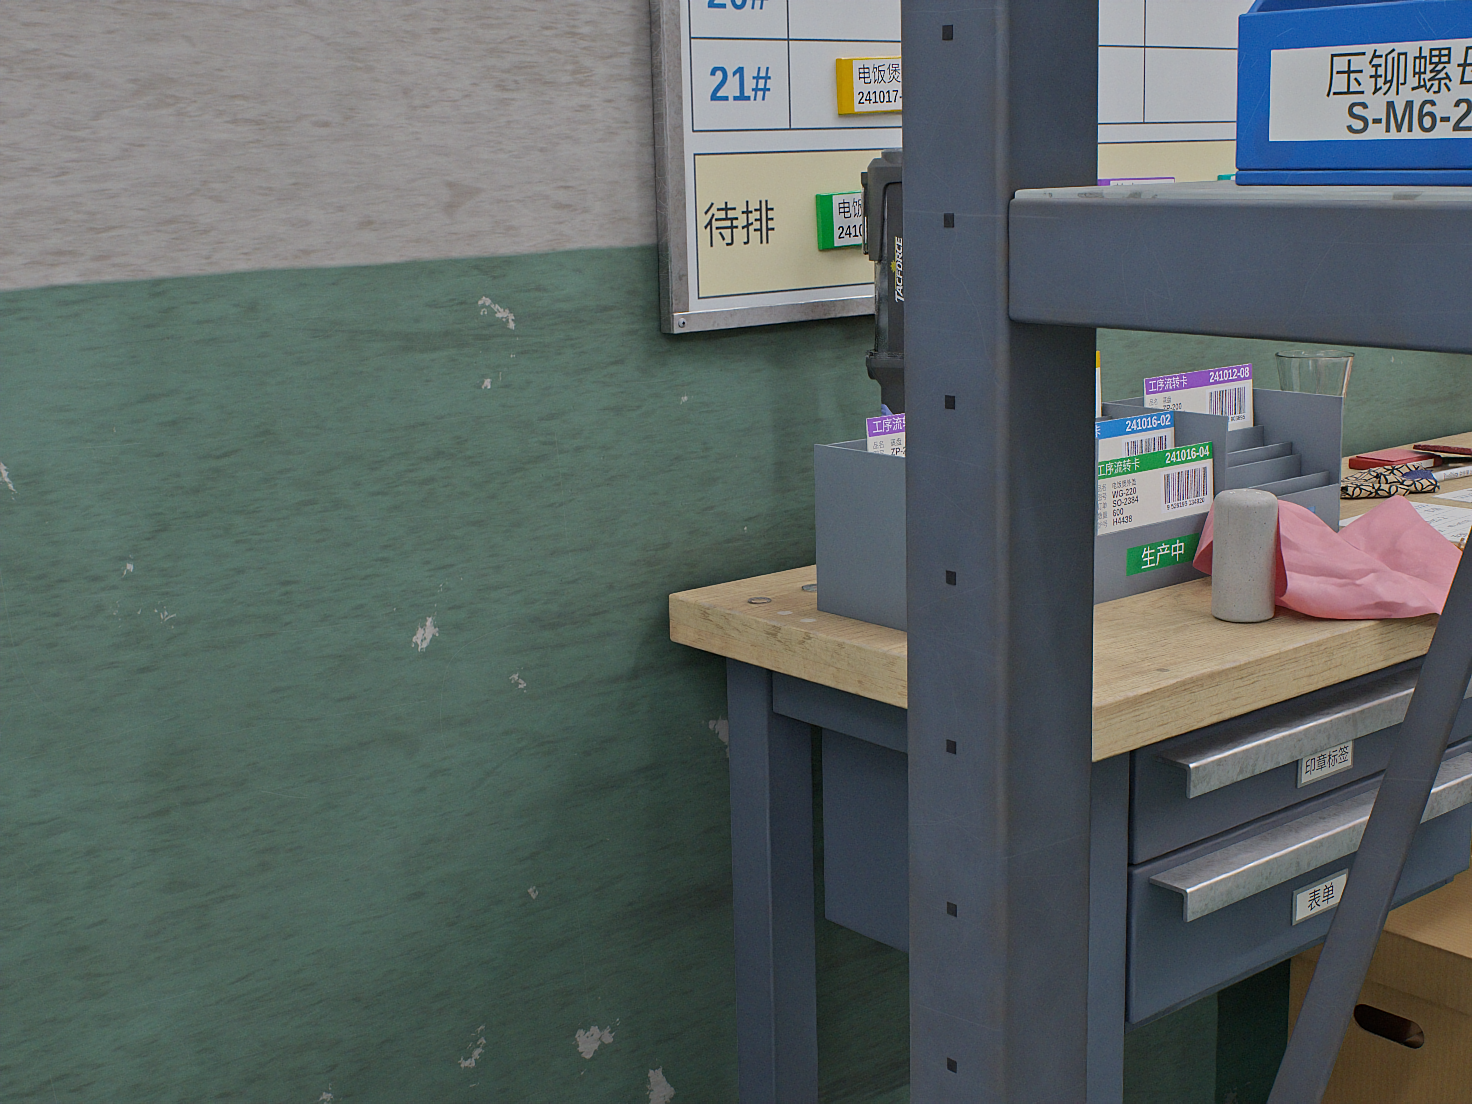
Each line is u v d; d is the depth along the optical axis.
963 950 0.573
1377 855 0.720
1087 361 0.547
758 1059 1.638
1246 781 1.422
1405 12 0.459
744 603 1.546
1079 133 0.532
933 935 0.583
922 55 0.532
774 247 1.600
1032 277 0.514
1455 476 2.004
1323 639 1.397
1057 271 0.507
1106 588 1.514
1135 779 1.342
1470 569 0.739
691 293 1.554
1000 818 0.554
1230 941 1.439
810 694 1.523
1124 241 0.489
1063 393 0.543
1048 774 0.562
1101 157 1.835
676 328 1.545
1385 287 0.433
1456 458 2.134
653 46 1.510
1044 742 0.559
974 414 0.537
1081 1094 0.594
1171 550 1.558
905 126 0.541
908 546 0.566
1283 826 1.457
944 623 0.559
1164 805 1.363
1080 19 0.526
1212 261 0.469
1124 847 1.342
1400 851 0.715
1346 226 0.439
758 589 1.593
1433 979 1.913
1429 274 0.424
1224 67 1.931
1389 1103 1.980
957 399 0.541
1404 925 1.960
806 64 1.594
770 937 1.600
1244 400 1.736
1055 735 0.562
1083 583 0.560
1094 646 1.385
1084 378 0.548
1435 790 1.529
